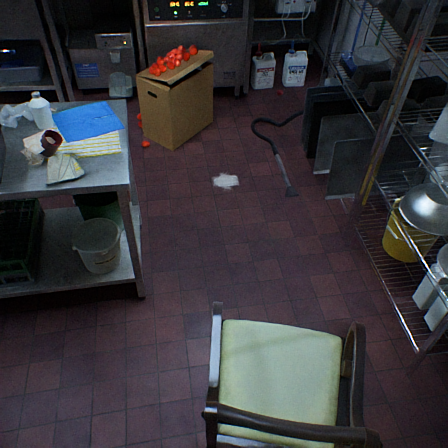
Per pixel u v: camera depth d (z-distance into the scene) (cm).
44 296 249.3
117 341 232.0
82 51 357.0
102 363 224.0
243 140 351.0
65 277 231.6
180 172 323.1
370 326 242.4
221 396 168.8
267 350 176.6
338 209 302.0
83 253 220.8
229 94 394.9
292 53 387.6
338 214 298.8
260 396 165.6
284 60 437.7
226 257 271.3
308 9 352.0
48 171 182.2
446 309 202.8
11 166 185.8
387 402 215.4
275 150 337.2
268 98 392.3
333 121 272.7
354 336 164.7
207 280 259.3
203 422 206.3
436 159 265.6
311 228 289.5
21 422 205.1
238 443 159.4
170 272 262.5
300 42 426.9
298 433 121.0
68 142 196.7
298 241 281.7
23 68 349.3
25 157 189.9
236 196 307.9
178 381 218.7
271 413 161.9
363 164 266.9
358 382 151.5
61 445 199.0
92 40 365.0
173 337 234.3
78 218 259.7
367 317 246.0
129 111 372.5
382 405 214.4
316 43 421.1
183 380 219.1
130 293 251.9
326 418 163.1
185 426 205.0
